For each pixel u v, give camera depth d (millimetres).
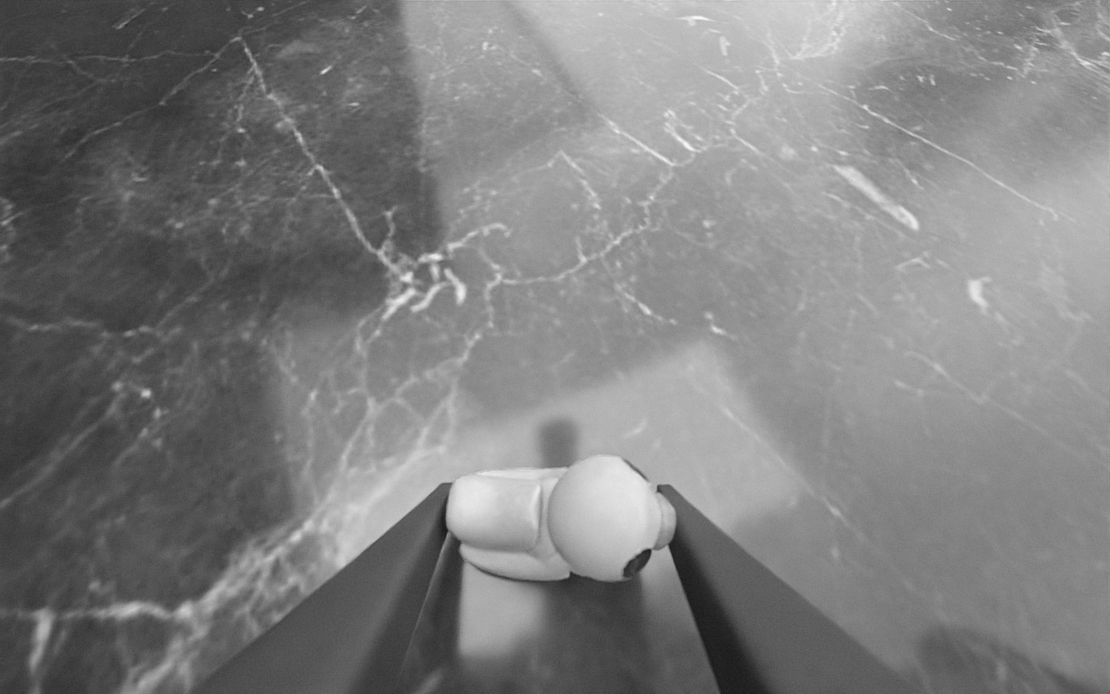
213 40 259
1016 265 200
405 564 90
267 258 188
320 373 165
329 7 279
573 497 101
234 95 236
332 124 228
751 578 84
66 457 148
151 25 264
